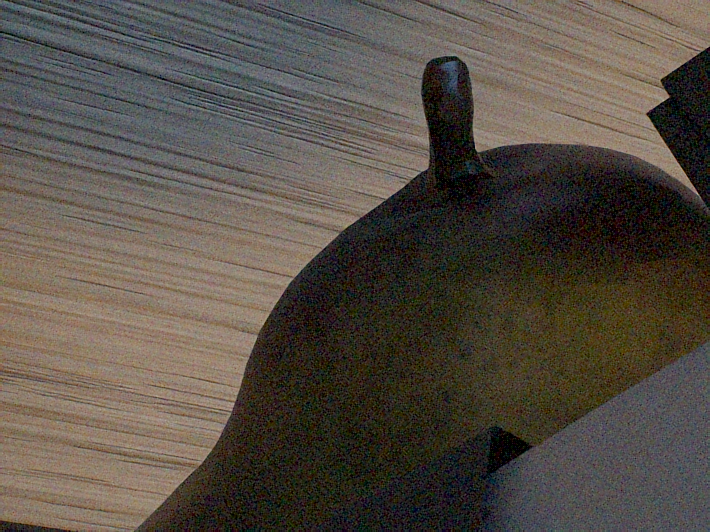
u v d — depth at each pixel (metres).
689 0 0.213
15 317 0.219
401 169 0.219
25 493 0.241
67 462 0.239
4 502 0.241
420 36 0.206
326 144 0.213
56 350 0.225
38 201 0.208
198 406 0.239
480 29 0.208
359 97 0.210
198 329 0.229
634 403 0.053
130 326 0.225
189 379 0.235
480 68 0.212
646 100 0.222
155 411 0.237
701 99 0.110
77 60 0.196
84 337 0.224
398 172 0.220
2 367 0.224
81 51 0.195
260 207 0.217
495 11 0.206
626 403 0.053
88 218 0.211
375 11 0.202
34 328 0.221
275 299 0.229
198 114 0.205
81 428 0.235
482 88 0.214
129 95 0.201
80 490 0.244
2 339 0.221
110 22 0.193
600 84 0.219
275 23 0.199
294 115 0.209
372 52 0.206
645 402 0.053
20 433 0.233
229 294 0.226
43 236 0.211
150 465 0.244
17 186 0.205
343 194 0.220
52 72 0.196
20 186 0.205
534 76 0.215
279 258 0.224
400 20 0.204
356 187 0.219
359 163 0.217
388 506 0.055
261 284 0.226
